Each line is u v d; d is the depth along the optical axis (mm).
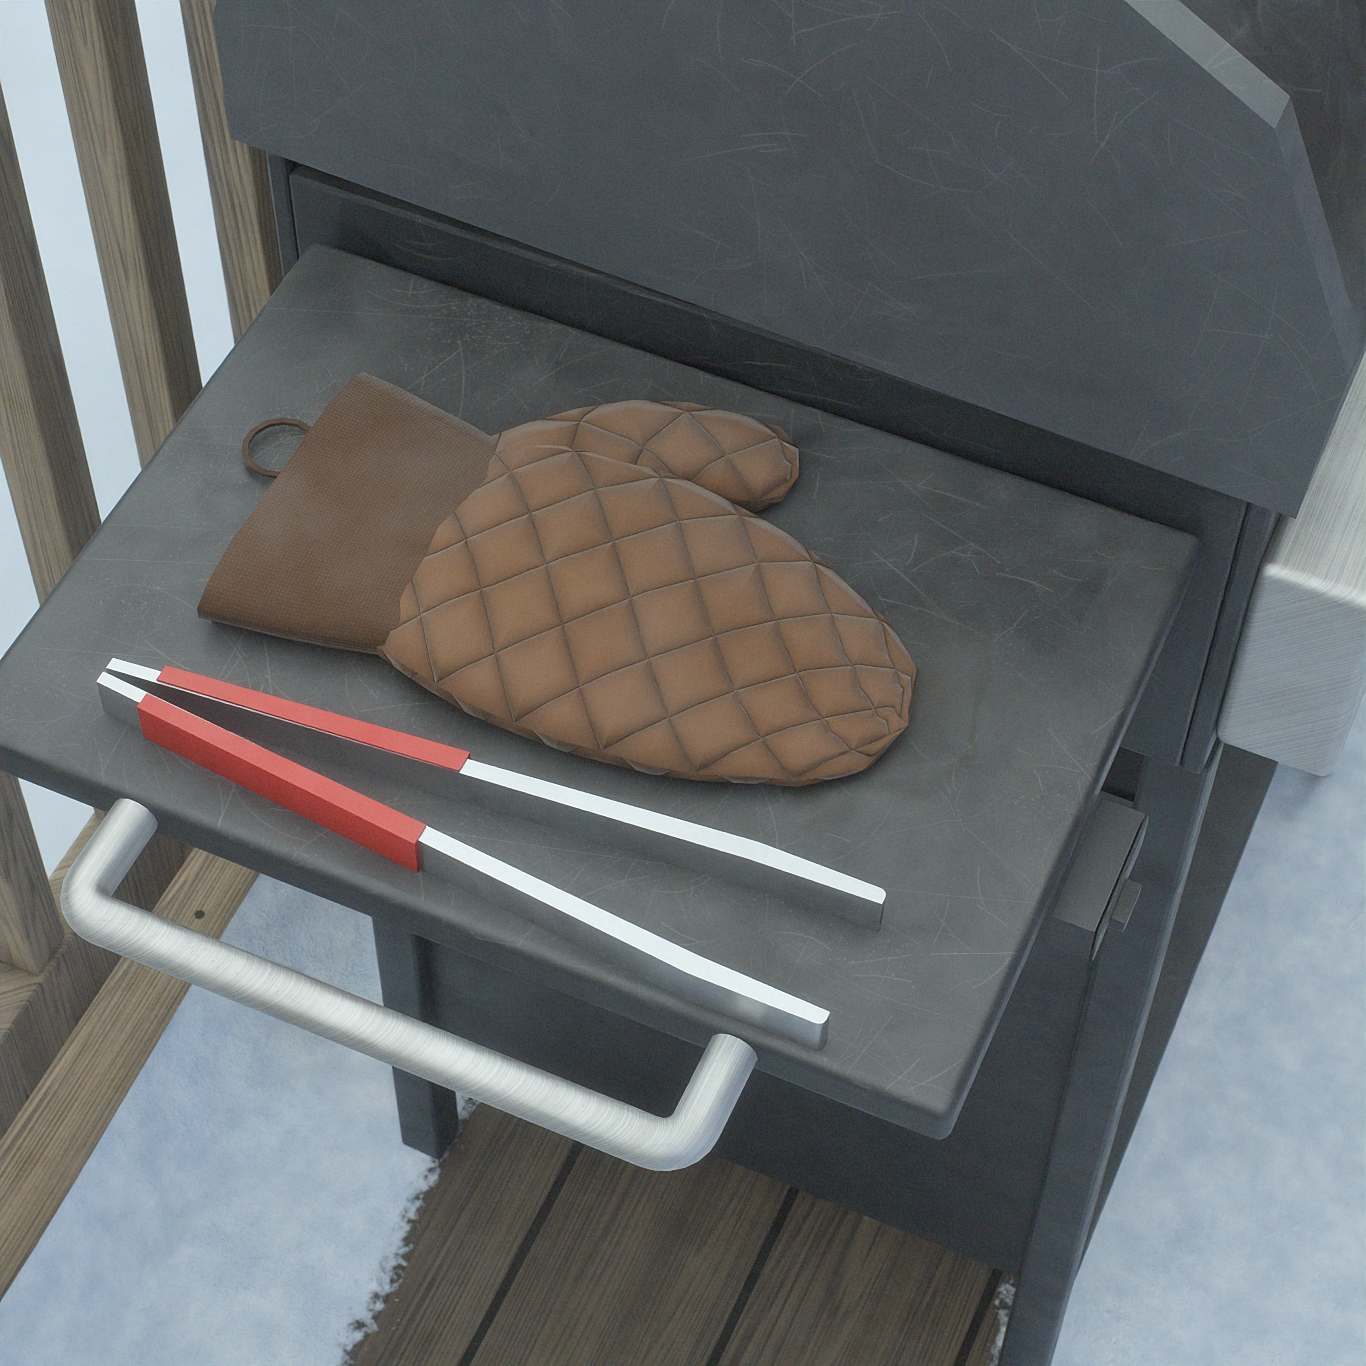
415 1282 1867
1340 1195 1904
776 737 1053
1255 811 1933
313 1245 1873
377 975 1995
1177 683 1221
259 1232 1877
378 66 1130
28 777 1076
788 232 1104
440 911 1026
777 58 1039
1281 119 974
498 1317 1853
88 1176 1822
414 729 1073
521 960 1022
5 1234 1883
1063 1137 1553
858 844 1045
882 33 1010
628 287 1179
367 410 1141
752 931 1022
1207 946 2022
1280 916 2037
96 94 1525
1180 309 1049
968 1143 1629
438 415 1147
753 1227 1894
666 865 1038
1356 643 1155
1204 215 1011
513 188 1150
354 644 1082
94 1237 1824
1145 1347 1837
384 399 1147
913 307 1106
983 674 1093
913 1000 1006
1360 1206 1899
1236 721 1223
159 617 1104
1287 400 1060
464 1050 994
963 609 1112
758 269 1126
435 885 1032
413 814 1050
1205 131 983
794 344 1162
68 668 1088
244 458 1146
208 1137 1899
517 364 1186
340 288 1211
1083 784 1063
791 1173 1747
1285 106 977
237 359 1185
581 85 1091
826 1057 992
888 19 1004
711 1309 1858
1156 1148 1925
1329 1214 1896
